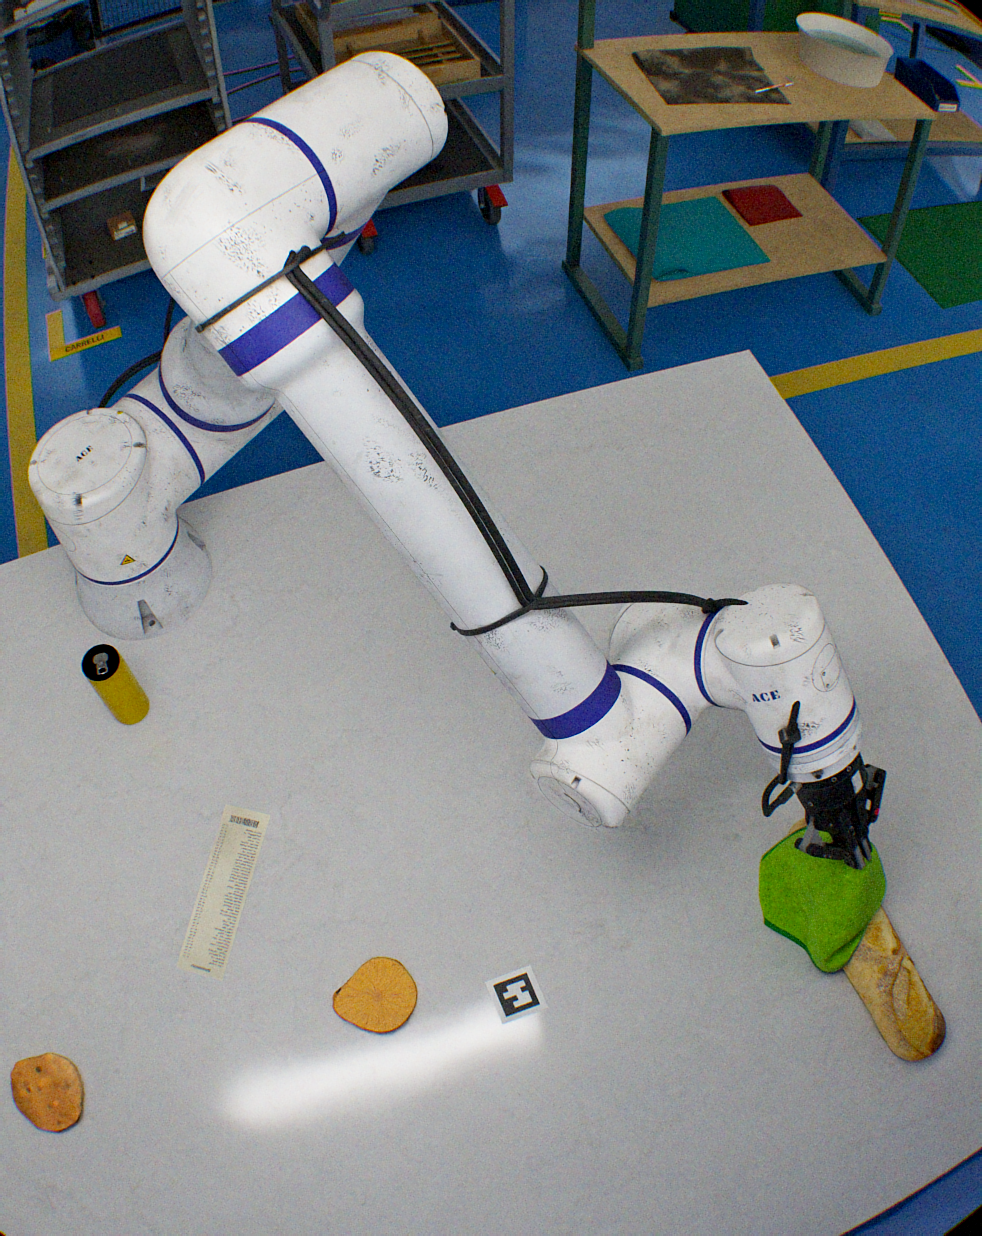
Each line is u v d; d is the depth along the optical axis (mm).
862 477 2404
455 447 1537
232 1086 1078
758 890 1192
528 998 1134
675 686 934
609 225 2545
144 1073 1081
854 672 1338
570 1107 1066
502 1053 1101
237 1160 1030
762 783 1262
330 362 738
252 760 1289
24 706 1328
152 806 1257
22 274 2869
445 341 2637
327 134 707
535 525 1464
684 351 2614
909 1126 1020
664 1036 1106
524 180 3004
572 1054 1099
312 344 719
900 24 3940
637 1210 996
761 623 872
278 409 1345
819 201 2639
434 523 798
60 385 2604
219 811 1254
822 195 2656
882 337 2658
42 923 1174
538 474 1510
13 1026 1101
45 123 2236
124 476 1163
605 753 897
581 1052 1100
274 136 691
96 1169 1009
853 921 1062
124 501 1179
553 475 1508
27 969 1141
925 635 1365
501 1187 1017
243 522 1475
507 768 1280
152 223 683
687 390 1593
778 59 2137
